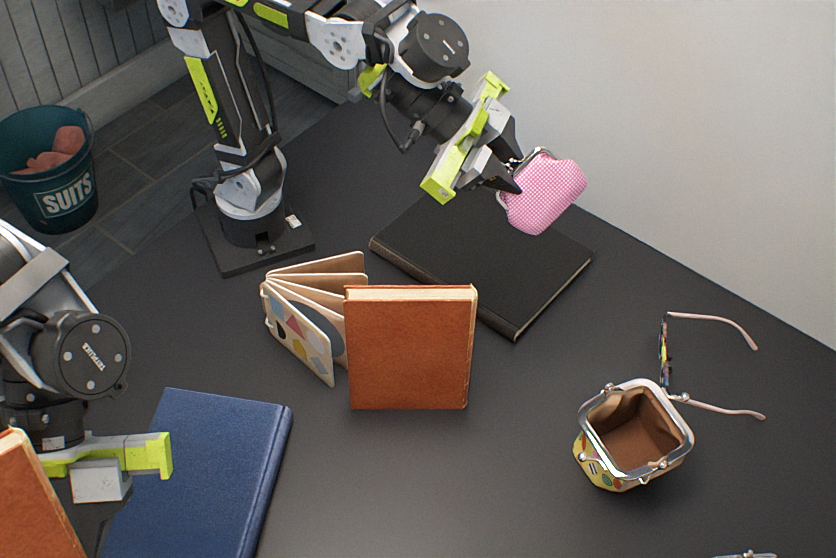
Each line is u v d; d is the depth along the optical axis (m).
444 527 1.097
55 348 0.633
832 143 1.079
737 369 1.248
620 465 1.150
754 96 1.112
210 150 2.546
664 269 1.359
